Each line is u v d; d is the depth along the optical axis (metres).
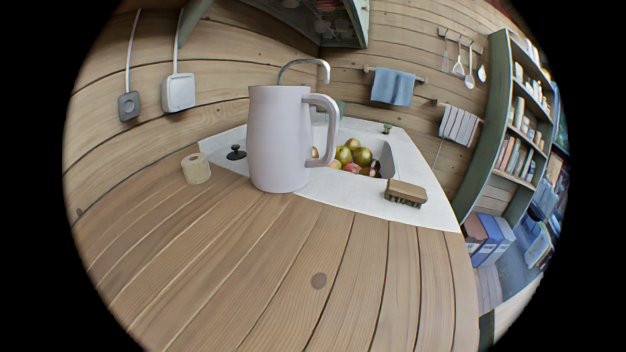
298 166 0.243
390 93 0.768
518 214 0.452
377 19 0.644
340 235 0.188
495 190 0.697
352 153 0.621
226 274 0.120
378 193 0.274
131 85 0.119
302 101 0.213
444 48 0.557
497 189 0.684
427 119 0.808
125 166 0.147
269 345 0.062
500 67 0.316
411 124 0.864
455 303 0.074
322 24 0.534
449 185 0.894
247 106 0.482
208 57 0.277
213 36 0.257
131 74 0.108
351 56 0.824
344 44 0.784
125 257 0.065
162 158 0.246
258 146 0.217
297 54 0.664
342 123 0.793
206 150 0.357
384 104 0.883
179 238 0.140
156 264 0.091
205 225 0.172
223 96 0.375
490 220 0.669
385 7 0.577
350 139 0.620
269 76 0.537
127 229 0.103
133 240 0.096
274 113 0.200
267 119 0.202
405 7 0.523
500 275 0.404
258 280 0.123
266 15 0.380
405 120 0.870
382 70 0.726
